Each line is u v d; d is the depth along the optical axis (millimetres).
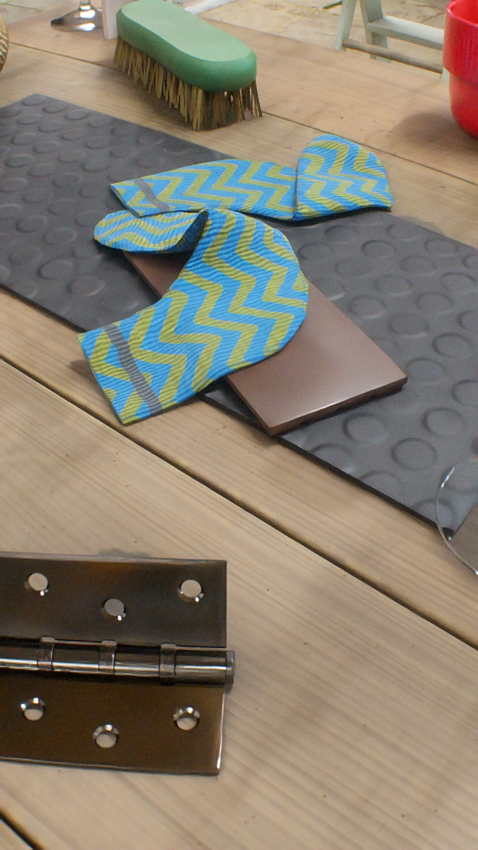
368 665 307
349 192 519
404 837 261
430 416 392
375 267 477
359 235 501
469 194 543
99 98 667
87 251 497
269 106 646
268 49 738
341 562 342
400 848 258
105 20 760
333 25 3108
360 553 344
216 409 405
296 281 450
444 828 262
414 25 2023
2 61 686
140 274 471
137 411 401
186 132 614
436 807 268
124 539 352
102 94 673
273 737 289
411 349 426
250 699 299
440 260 482
